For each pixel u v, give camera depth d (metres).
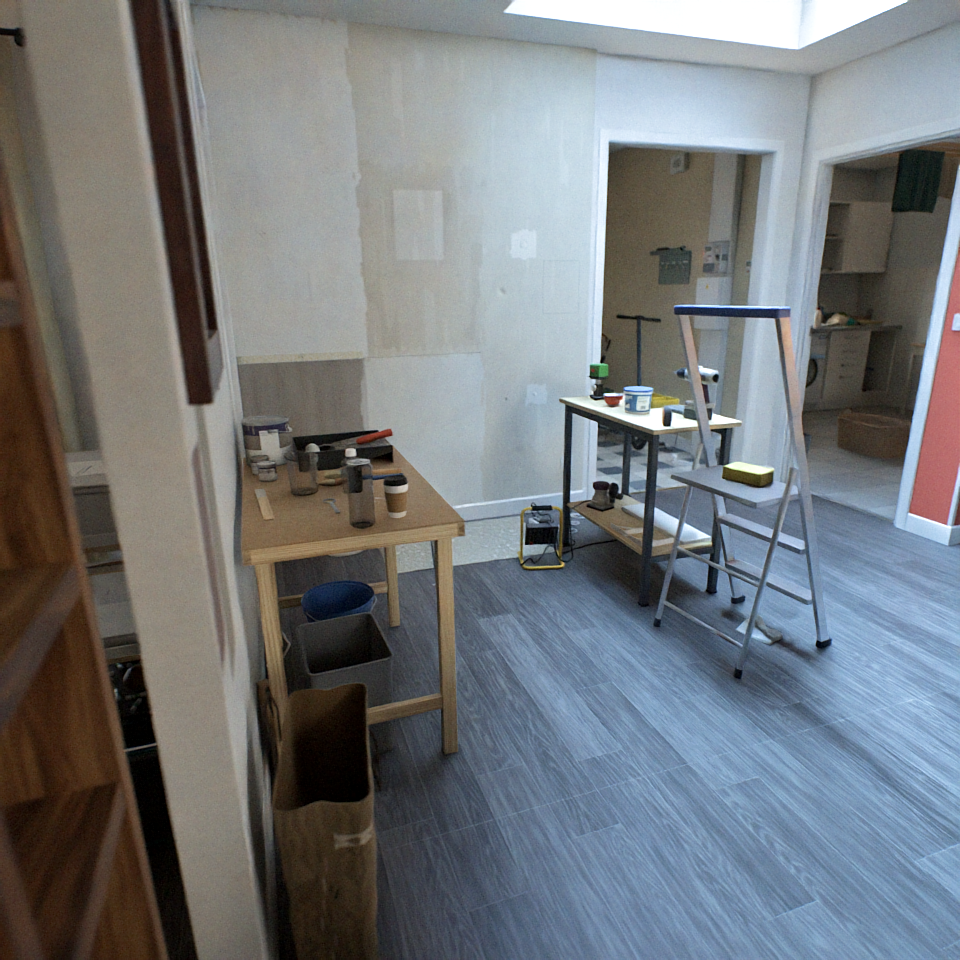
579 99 3.479
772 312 1.940
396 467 2.232
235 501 1.918
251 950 1.122
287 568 3.284
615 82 3.563
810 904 1.463
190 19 2.676
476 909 1.464
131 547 0.879
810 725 2.057
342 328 3.397
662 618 2.734
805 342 4.249
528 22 3.079
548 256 3.658
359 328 3.425
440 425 3.719
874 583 3.023
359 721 1.500
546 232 3.617
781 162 4.020
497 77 3.314
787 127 3.982
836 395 7.106
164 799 1.561
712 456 2.550
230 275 3.158
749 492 2.231
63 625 0.791
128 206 0.774
